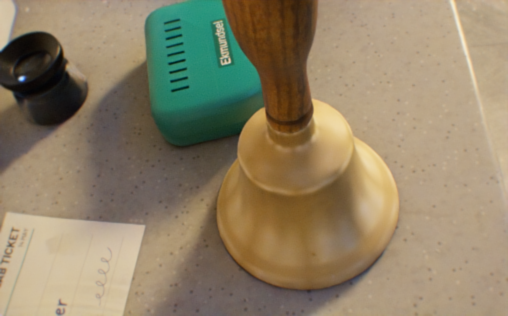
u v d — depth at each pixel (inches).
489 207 9.52
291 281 9.21
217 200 10.38
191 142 11.03
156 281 9.86
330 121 8.31
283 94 6.95
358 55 11.76
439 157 10.19
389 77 11.33
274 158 8.06
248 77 10.50
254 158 8.23
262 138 8.23
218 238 10.10
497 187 9.69
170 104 10.48
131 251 10.23
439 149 10.28
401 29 11.95
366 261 9.20
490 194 9.64
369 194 9.17
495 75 53.41
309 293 9.29
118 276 10.00
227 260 9.85
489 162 9.97
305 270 9.11
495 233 9.26
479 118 10.48
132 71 12.62
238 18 5.69
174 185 10.84
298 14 5.63
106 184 11.13
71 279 10.12
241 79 10.51
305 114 7.50
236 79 10.53
